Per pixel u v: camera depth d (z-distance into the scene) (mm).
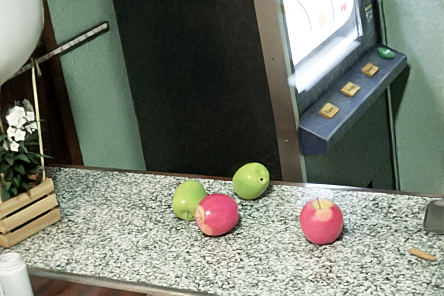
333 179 2433
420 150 2879
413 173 2923
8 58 1609
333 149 2422
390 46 2786
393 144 2835
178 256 1619
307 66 2506
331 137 2212
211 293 1488
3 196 1766
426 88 2786
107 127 2361
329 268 1504
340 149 2466
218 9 2166
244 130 2271
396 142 2907
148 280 1558
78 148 2241
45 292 1584
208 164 2366
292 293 1451
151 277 1565
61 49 2156
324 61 2465
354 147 2557
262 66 2173
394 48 2782
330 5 2420
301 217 1567
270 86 2184
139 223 1763
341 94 2391
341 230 1577
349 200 1718
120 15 2305
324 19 2387
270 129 2234
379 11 2671
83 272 1618
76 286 1586
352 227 1620
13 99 2050
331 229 1548
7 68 1629
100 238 1730
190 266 1580
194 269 1568
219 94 2262
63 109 2183
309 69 2285
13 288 1529
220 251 1613
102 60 2328
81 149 2272
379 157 2743
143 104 2386
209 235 1674
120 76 2400
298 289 1460
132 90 2384
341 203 1712
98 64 2314
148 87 2356
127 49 2338
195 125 2335
